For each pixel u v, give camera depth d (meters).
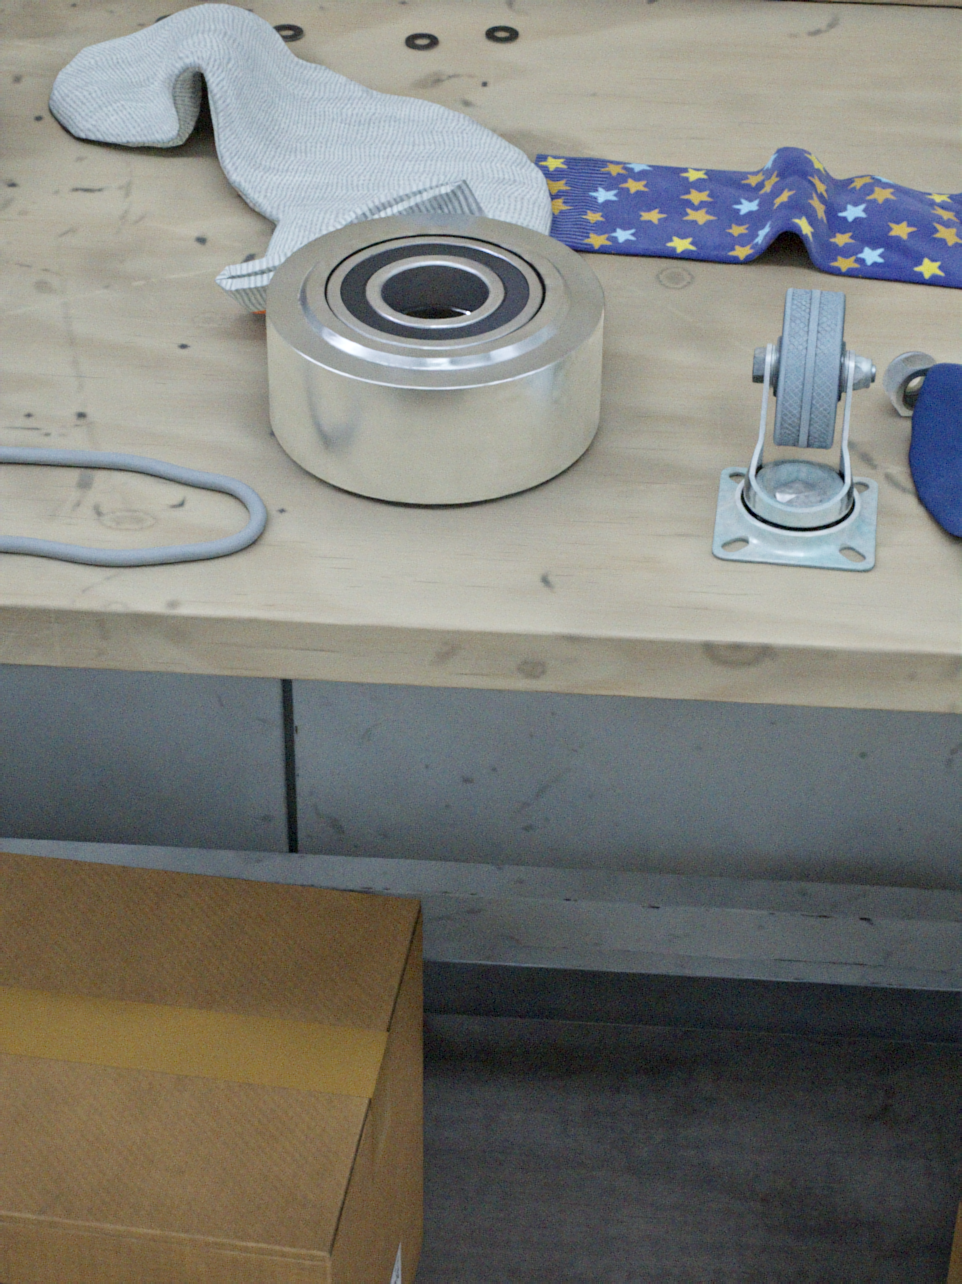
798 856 1.907
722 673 0.930
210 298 1.076
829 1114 1.945
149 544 0.958
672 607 0.935
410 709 1.856
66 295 1.076
